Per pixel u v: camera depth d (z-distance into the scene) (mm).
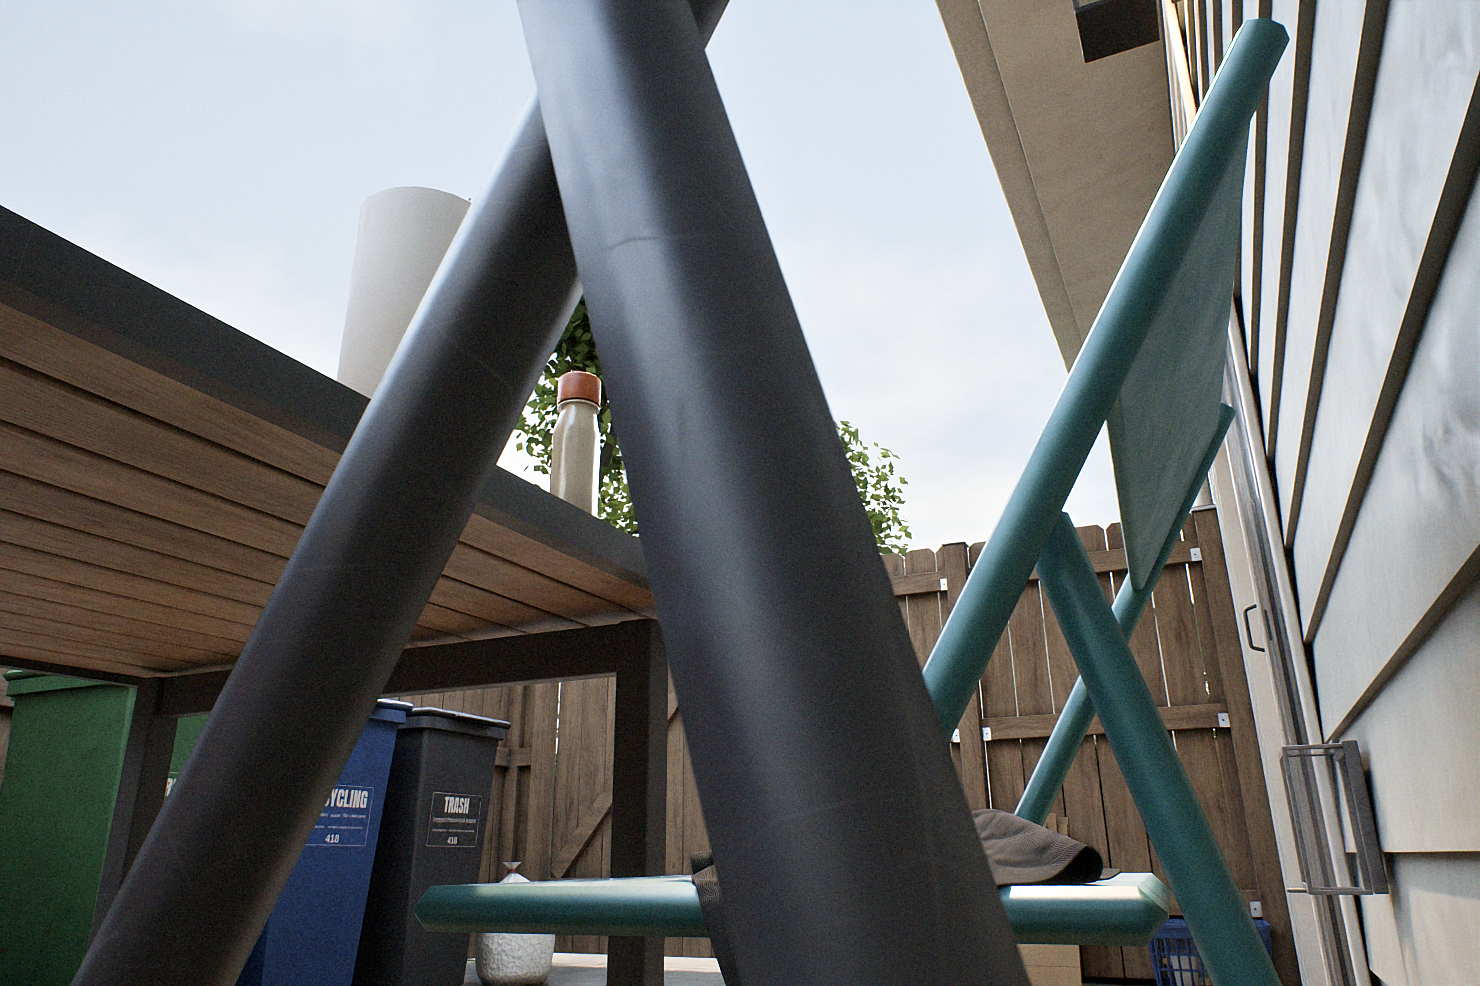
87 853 2588
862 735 75
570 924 482
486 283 154
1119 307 415
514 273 154
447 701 4876
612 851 937
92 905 2535
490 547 805
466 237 156
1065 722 768
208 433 586
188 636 1109
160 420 578
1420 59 511
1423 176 527
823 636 79
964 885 73
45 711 2795
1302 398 1118
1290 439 1314
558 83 114
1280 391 1403
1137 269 417
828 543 84
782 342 96
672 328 94
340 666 152
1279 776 3379
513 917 492
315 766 153
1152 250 417
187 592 929
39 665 1238
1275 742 3413
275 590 157
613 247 101
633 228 100
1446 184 487
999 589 399
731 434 88
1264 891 3589
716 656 81
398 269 818
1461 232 509
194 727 2822
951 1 2608
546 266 156
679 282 96
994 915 74
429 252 828
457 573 876
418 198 842
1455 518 575
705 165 104
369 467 152
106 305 450
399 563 153
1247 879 3694
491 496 682
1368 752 1113
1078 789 4028
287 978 3019
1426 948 932
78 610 991
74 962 2511
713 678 81
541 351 162
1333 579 1189
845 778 74
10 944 2620
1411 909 996
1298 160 938
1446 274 546
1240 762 3743
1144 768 383
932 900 71
